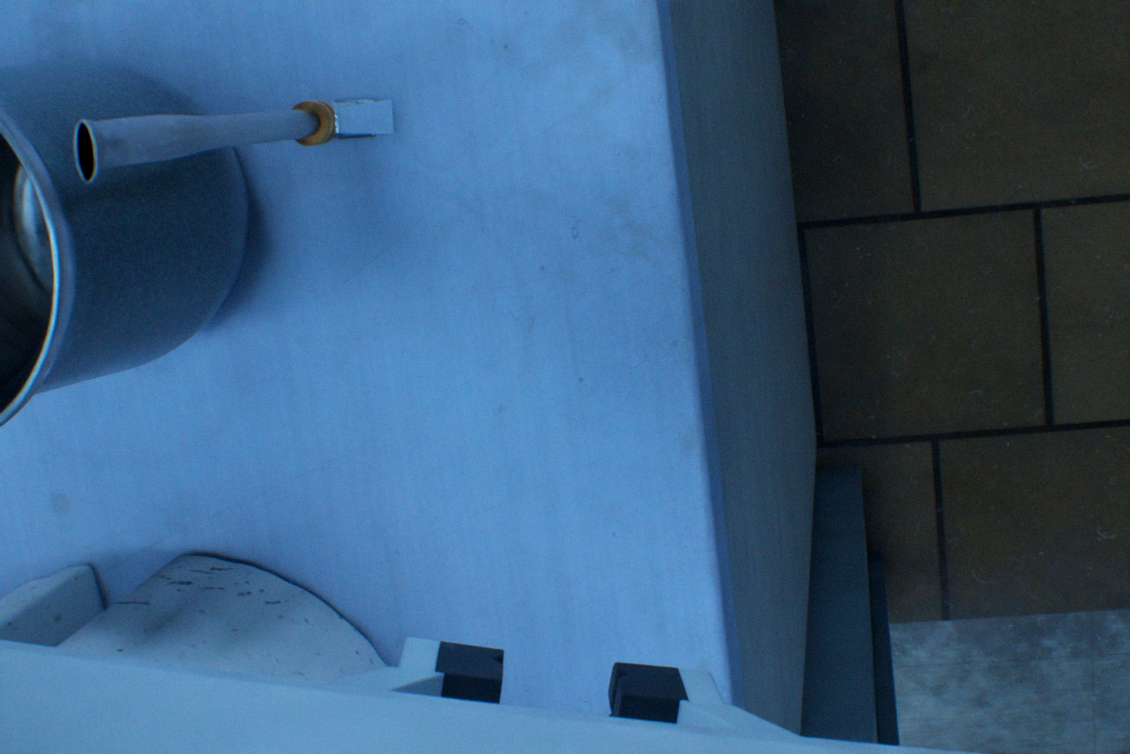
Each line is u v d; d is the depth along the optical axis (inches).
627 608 14.26
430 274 13.79
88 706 5.48
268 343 14.24
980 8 45.46
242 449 14.56
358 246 13.84
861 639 34.32
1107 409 47.78
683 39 15.23
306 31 13.43
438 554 14.46
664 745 5.96
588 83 13.11
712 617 14.13
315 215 13.84
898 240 47.66
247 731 5.49
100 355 11.64
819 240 48.10
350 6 13.31
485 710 6.08
